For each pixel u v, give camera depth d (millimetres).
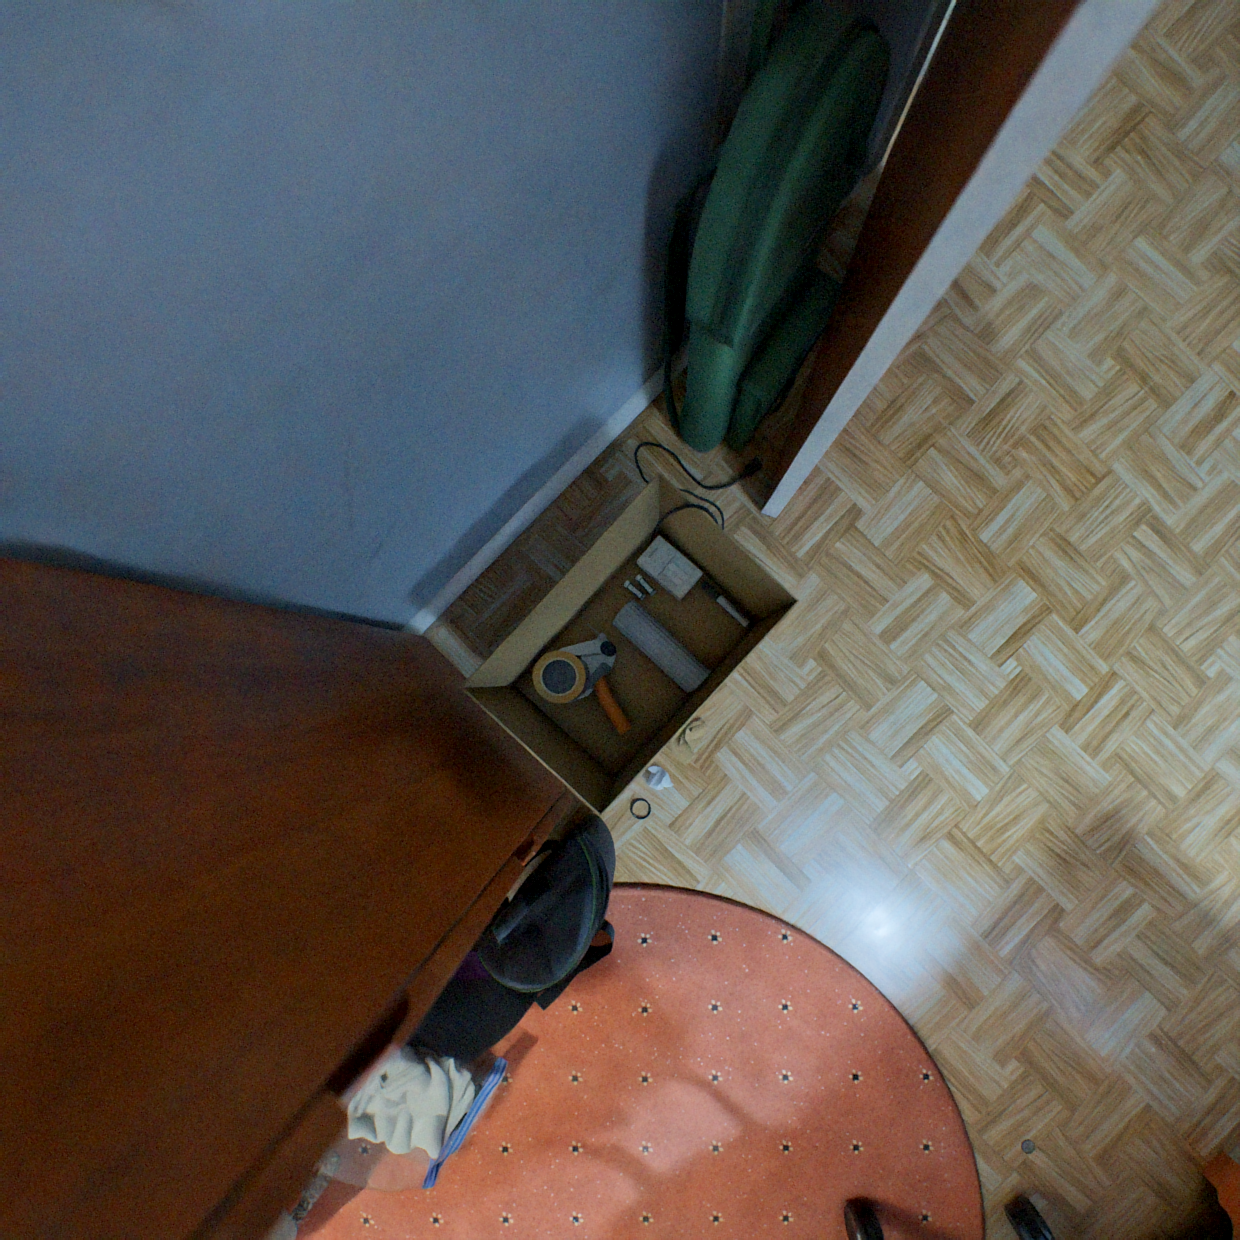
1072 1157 688
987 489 689
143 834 192
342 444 371
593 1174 682
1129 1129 688
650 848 688
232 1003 171
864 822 689
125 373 243
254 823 235
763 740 689
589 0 275
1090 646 689
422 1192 681
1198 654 689
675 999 682
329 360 316
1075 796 689
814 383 579
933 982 688
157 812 203
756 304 406
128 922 166
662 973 682
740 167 334
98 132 185
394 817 321
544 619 556
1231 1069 688
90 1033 139
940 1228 681
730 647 685
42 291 203
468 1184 681
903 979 688
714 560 600
